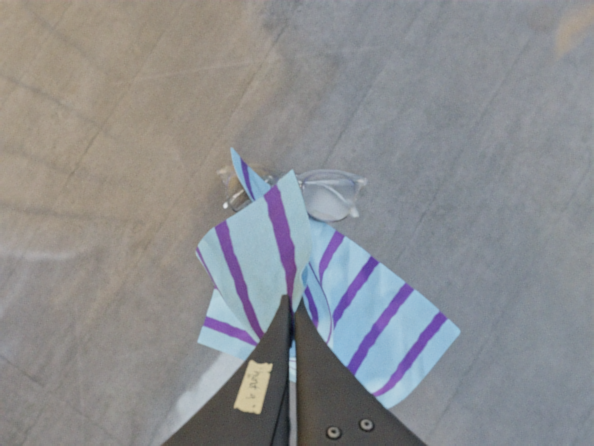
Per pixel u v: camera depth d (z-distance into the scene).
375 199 0.354
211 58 0.376
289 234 0.181
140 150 0.374
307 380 0.108
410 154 0.355
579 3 0.355
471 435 0.333
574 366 0.331
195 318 0.358
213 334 0.354
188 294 0.360
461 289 0.343
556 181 0.344
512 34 0.357
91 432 0.356
